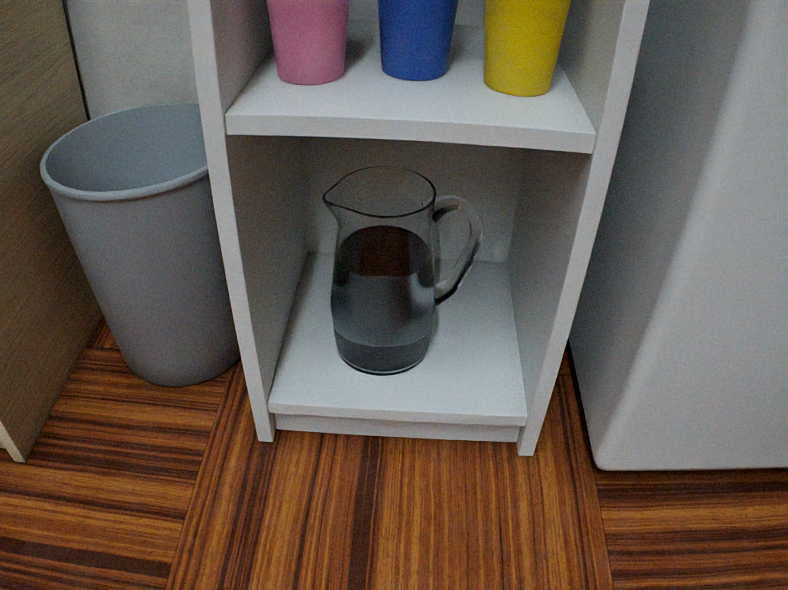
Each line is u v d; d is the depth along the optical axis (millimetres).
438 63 517
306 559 602
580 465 706
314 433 728
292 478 677
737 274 484
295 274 809
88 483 648
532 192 717
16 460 657
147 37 706
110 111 771
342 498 661
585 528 641
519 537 632
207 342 737
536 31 466
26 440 662
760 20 355
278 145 656
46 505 619
